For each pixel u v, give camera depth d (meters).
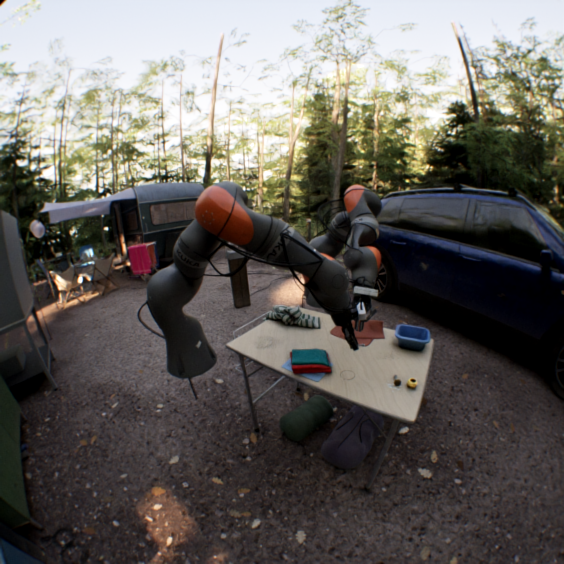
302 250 0.653
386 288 2.973
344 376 0.852
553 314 1.047
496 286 1.552
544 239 1.137
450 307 2.077
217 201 0.544
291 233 0.655
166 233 5.409
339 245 1.364
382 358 0.933
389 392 0.740
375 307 3.026
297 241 0.635
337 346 1.053
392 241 2.687
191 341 0.869
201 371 0.890
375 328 1.133
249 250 0.659
